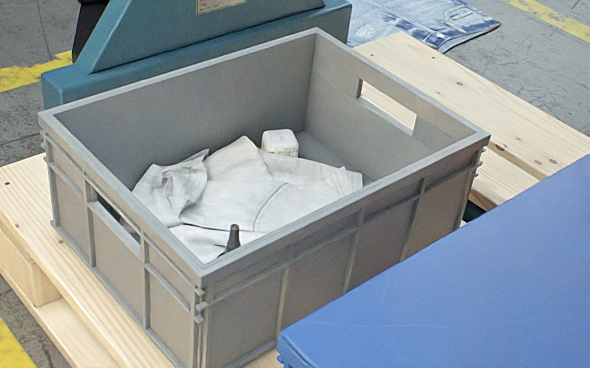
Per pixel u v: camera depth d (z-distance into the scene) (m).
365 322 0.581
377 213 0.834
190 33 1.163
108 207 0.974
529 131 1.237
